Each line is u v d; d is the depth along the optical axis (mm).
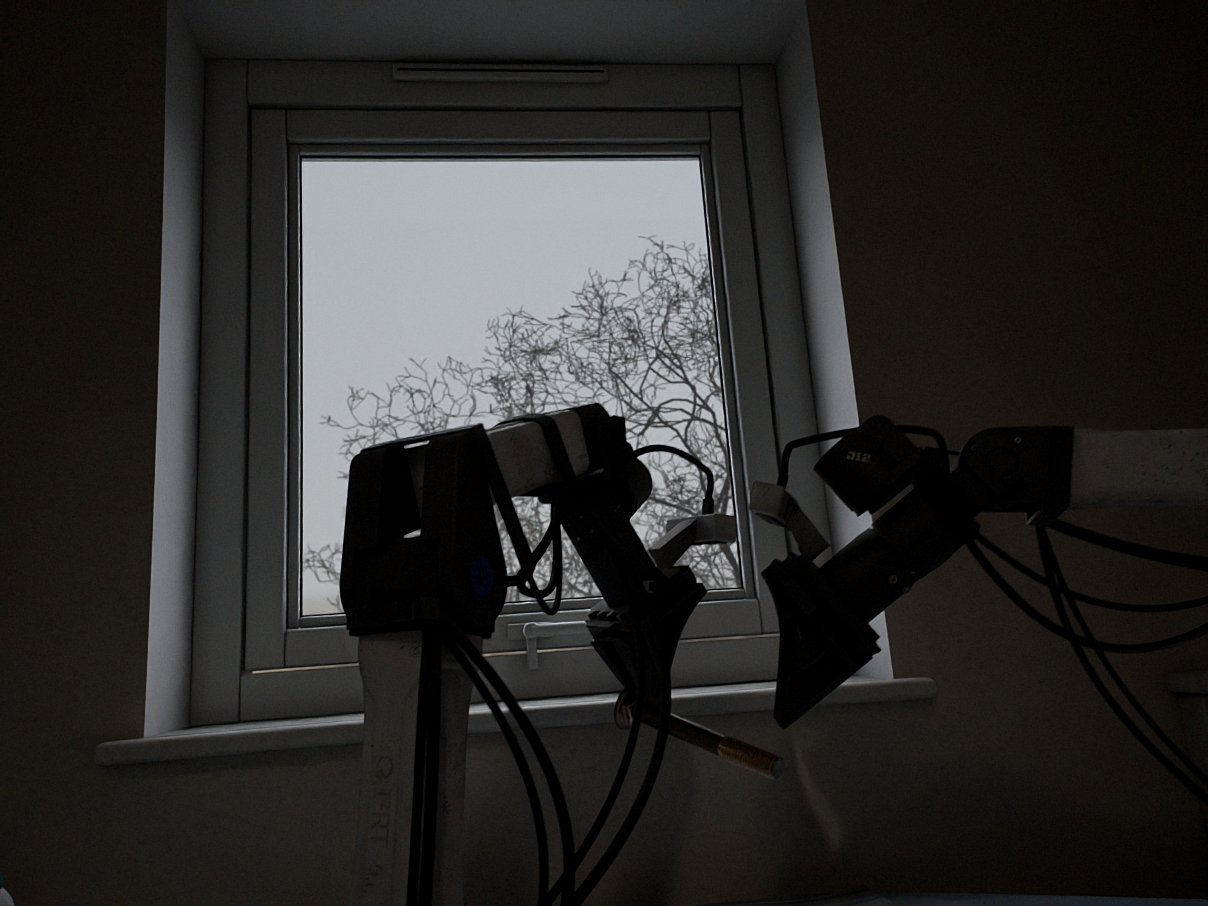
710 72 1485
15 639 1052
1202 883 1137
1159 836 1144
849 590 706
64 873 1007
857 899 986
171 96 1238
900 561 708
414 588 560
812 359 1384
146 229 1173
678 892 1069
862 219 1287
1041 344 1275
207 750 1016
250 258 1345
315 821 1044
